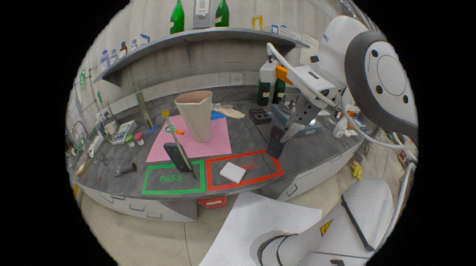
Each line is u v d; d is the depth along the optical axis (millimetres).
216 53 567
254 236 277
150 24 238
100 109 385
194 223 815
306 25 454
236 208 364
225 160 382
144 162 338
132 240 375
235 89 780
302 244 88
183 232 712
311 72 131
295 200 1032
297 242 98
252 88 806
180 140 451
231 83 686
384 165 1086
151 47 290
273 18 427
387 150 1504
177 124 554
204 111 345
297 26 471
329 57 100
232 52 587
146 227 609
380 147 1663
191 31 292
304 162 375
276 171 349
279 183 680
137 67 414
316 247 51
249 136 488
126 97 470
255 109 610
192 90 695
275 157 381
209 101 342
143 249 364
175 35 278
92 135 413
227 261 196
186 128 524
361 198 53
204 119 367
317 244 54
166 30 335
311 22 422
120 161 311
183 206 611
